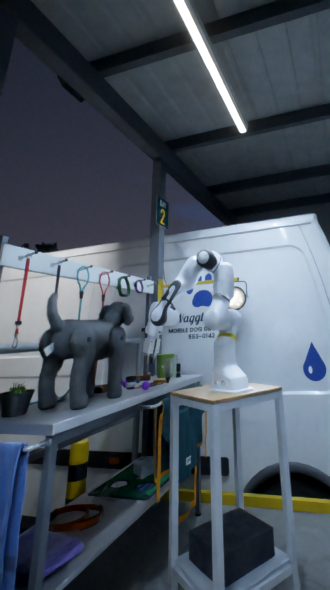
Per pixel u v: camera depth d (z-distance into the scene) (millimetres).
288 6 1883
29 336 3078
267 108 2847
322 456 2097
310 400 2211
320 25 2099
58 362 1416
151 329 1762
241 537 1337
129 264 3063
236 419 1742
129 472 1924
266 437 2222
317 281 2477
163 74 2416
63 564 1143
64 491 2517
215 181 4154
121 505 1549
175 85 2528
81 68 2045
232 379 1483
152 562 1595
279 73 2469
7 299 3353
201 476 2268
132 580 1483
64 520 1445
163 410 1607
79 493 2008
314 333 2343
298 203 4773
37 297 3245
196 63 2336
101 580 1493
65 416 1192
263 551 1340
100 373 2721
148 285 2476
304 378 2272
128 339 2281
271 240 2731
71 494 1992
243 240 2809
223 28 1984
